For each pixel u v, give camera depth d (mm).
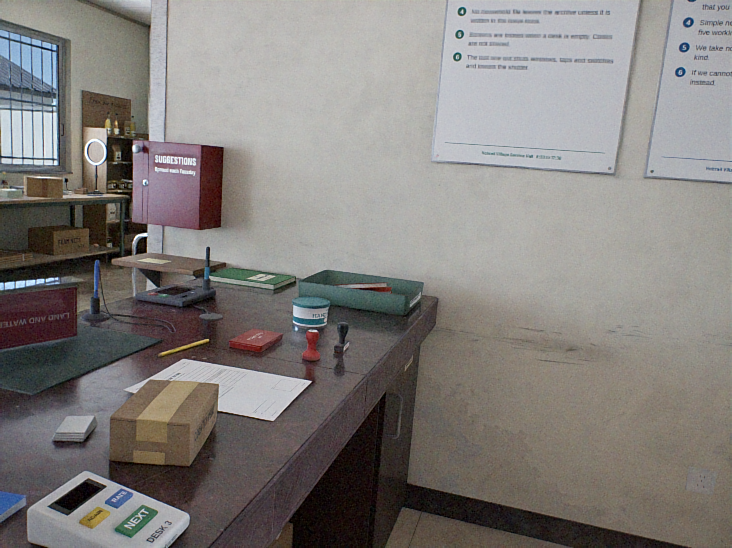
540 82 1957
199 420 883
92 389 1095
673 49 1833
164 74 2357
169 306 1725
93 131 6554
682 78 1837
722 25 1787
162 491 784
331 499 1782
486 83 2007
